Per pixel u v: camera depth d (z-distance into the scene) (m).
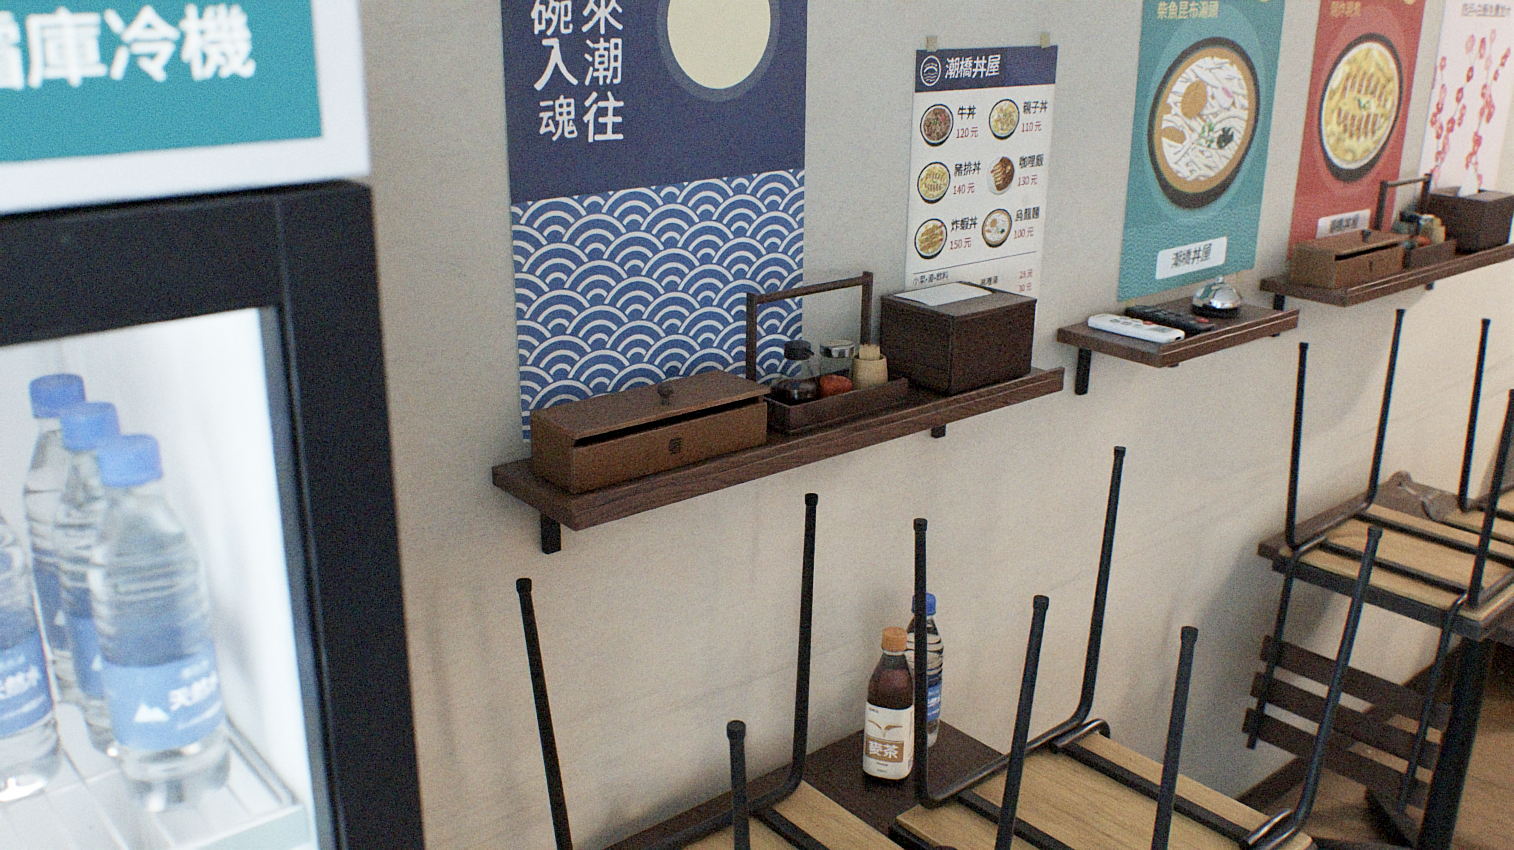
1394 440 3.070
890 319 1.813
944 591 2.109
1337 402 2.829
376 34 1.296
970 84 1.848
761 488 1.792
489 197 1.421
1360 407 2.908
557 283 1.501
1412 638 3.468
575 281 1.516
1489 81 2.918
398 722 0.763
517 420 1.516
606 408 1.483
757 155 1.638
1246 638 2.835
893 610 2.039
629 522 1.660
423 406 1.435
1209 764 2.878
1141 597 2.506
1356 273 2.451
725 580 1.793
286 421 0.678
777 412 1.624
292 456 0.685
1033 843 1.684
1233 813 1.754
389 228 1.357
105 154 0.590
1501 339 3.343
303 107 0.642
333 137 0.656
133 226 0.603
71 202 0.588
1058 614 2.337
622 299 1.564
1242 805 1.771
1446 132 2.840
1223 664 2.797
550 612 1.617
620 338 1.577
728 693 1.852
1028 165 1.972
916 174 1.825
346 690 0.736
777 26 1.607
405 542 1.463
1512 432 3.544
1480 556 2.259
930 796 1.738
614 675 1.709
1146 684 2.605
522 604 1.440
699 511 1.731
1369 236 2.528
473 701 1.577
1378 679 2.436
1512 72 2.985
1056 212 2.046
